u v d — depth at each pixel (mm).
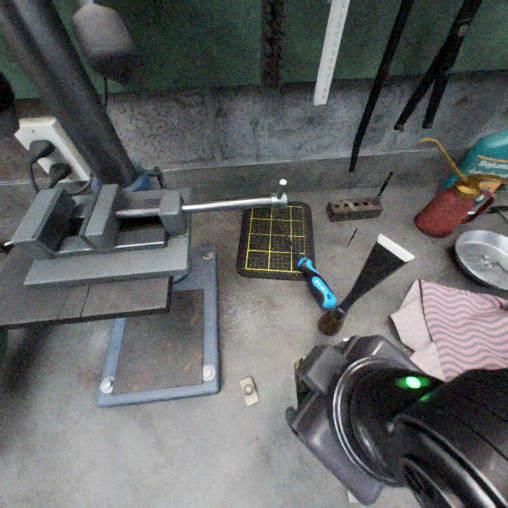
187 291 459
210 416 374
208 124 489
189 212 222
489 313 436
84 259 216
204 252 505
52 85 202
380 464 125
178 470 339
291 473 335
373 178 650
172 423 370
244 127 501
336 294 489
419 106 505
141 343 405
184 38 350
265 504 318
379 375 138
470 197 485
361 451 140
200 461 344
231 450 350
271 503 319
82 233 194
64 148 457
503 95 504
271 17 289
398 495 321
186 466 341
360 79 450
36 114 441
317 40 368
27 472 340
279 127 509
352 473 146
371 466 138
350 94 470
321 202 641
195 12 329
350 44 377
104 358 425
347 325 452
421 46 389
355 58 393
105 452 351
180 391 366
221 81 400
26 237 193
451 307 449
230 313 469
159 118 470
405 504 316
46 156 436
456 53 366
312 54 382
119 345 406
